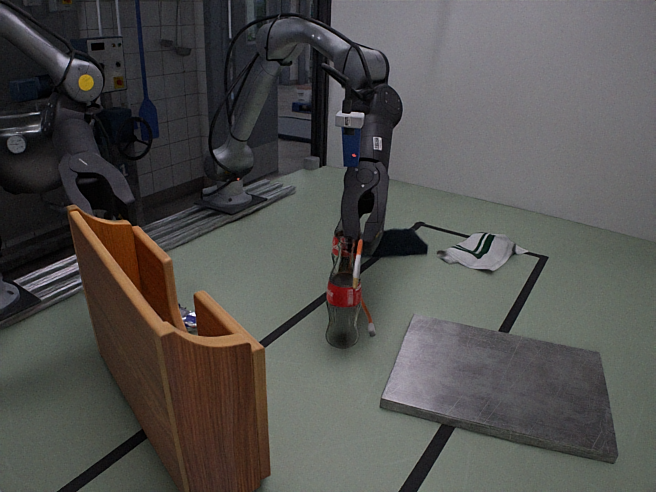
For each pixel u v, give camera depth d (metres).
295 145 5.603
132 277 0.674
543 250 1.076
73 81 0.725
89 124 0.762
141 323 0.400
